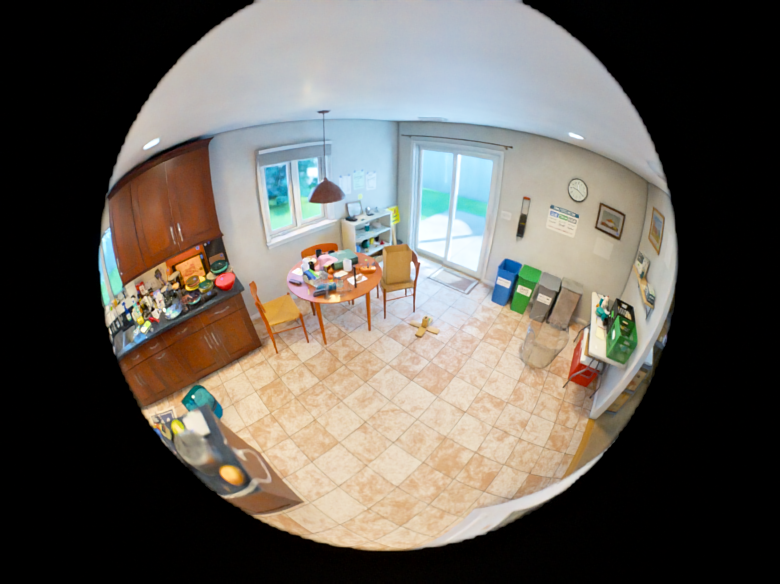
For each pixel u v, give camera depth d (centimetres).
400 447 164.2
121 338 109.2
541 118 118.4
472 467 138.2
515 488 103.1
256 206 257.2
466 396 209.2
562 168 238.5
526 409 182.7
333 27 30.3
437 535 68.8
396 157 410.0
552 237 282.5
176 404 146.6
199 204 177.1
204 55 20.1
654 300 100.5
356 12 24.3
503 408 190.0
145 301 150.7
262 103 103.1
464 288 373.6
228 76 42.7
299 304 335.1
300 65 53.7
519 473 118.3
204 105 62.9
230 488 47.8
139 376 105.2
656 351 131.7
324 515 92.3
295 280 249.3
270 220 289.8
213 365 199.6
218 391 188.2
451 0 17.4
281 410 187.9
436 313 324.3
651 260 127.6
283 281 321.9
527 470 118.1
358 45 43.1
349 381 228.4
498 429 169.7
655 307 93.7
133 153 56.0
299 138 266.2
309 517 85.8
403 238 475.4
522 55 34.0
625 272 206.2
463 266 411.2
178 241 167.8
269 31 24.4
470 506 98.7
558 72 34.4
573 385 191.6
